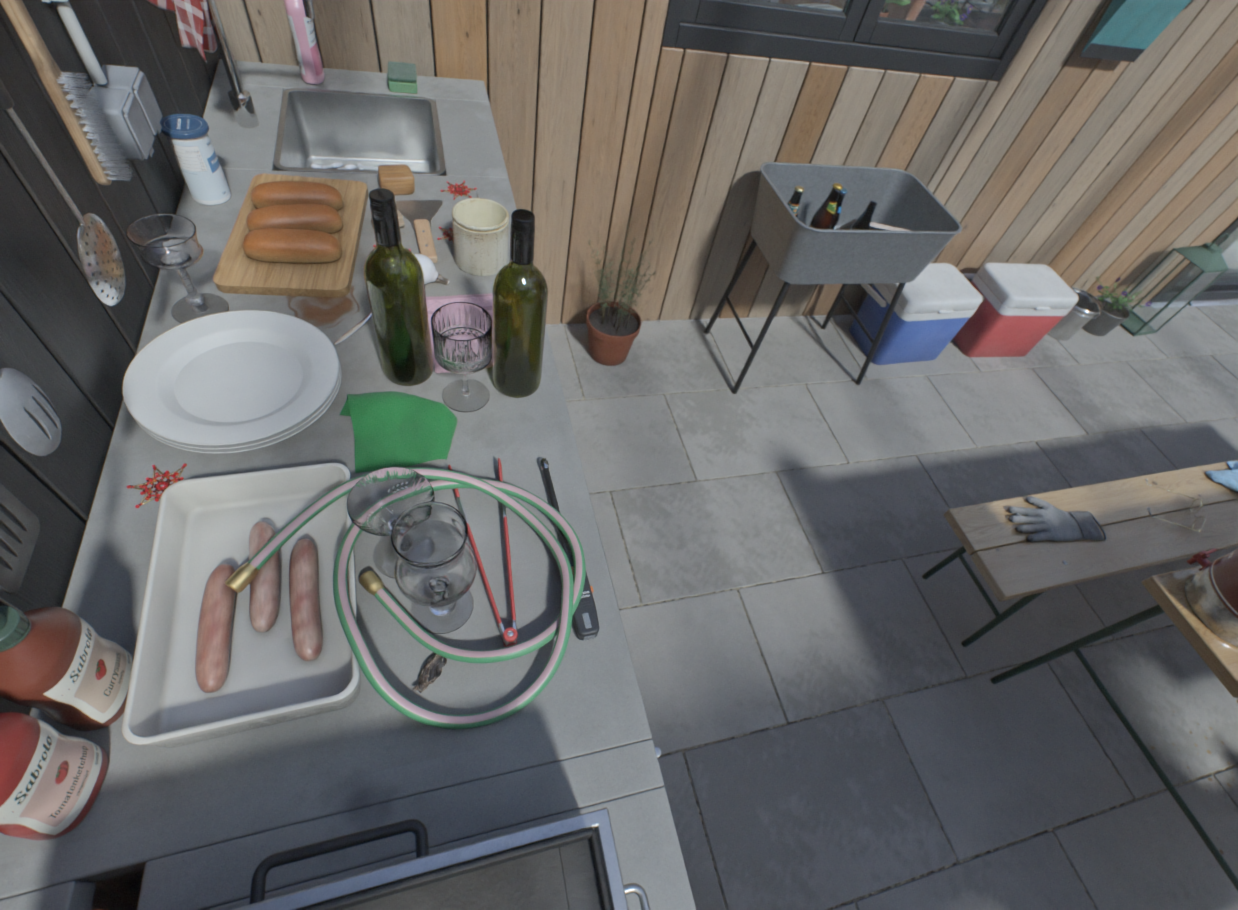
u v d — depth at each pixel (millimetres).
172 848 560
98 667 574
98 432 777
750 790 1511
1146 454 2575
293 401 843
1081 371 2862
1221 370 3083
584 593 758
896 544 2053
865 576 1954
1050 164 2381
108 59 917
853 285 2653
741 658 1716
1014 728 1730
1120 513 1657
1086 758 1714
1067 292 2603
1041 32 1938
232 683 643
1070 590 2064
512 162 1850
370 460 840
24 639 501
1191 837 1633
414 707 639
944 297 2405
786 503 2077
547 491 865
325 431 860
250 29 1445
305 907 437
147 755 598
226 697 634
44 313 698
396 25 1504
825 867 1438
